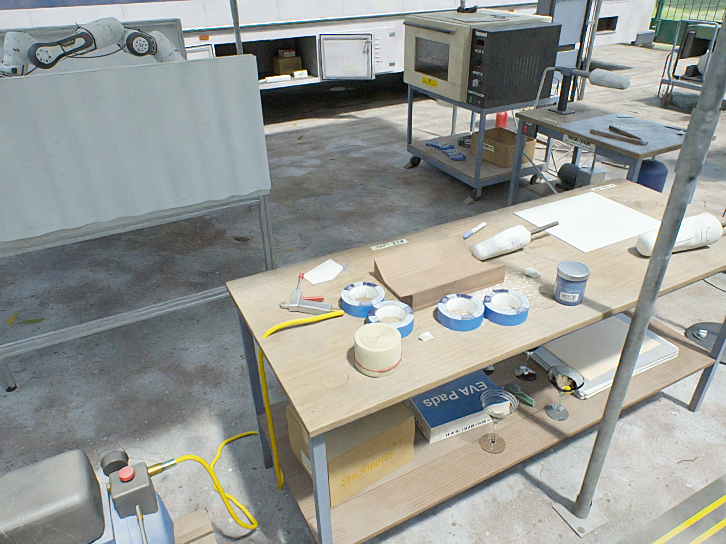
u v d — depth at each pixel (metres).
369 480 1.585
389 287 1.550
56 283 3.131
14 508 1.107
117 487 1.255
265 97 6.895
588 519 1.793
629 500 1.860
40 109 1.906
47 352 2.596
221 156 2.294
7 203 1.993
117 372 2.464
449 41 3.656
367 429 1.526
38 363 2.528
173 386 2.379
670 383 1.951
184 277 3.163
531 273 1.595
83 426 2.189
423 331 1.391
